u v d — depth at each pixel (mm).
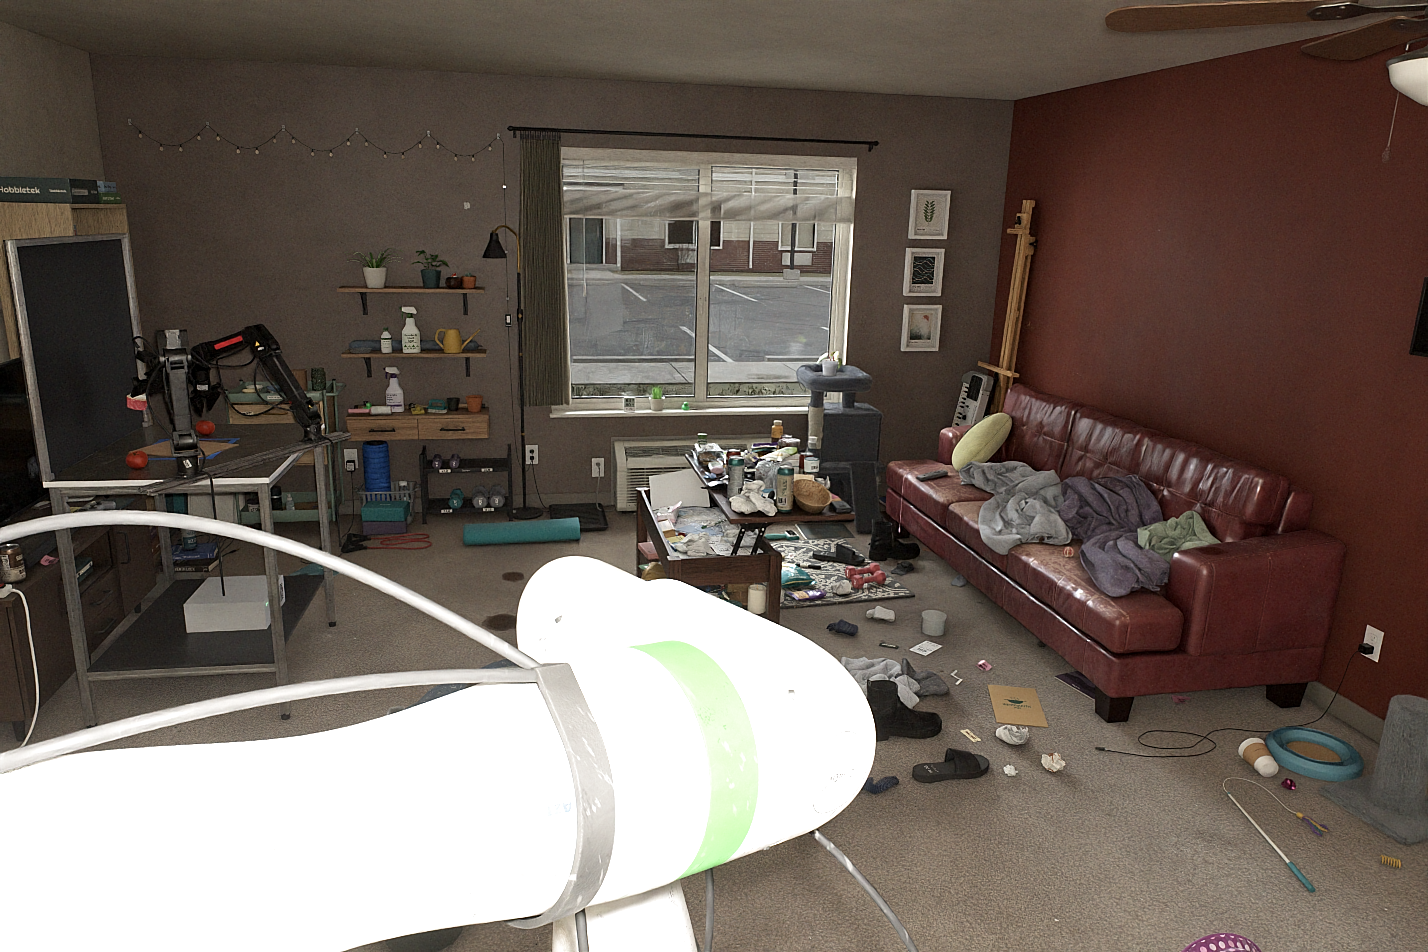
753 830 510
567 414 5797
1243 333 4077
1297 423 3807
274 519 5242
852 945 2447
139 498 4163
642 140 5517
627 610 630
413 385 5611
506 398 5733
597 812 434
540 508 5916
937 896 2631
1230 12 1998
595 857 436
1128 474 4310
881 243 5939
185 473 3097
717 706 499
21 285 2958
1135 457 4285
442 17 3728
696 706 491
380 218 5352
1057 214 5444
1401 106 3327
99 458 3388
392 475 5716
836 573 4954
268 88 5089
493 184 5422
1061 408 4868
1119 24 2116
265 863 353
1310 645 3600
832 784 545
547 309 5587
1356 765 3245
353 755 400
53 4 3669
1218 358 4226
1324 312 3666
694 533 4230
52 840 315
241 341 3542
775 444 4618
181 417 3075
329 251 5344
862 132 5747
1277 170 3873
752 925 2506
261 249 5275
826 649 4103
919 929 2507
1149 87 4633
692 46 4243
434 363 5603
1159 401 4622
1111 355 4985
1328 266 3643
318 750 397
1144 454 4220
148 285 5212
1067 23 3537
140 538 4164
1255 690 3840
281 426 3935
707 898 760
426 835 396
